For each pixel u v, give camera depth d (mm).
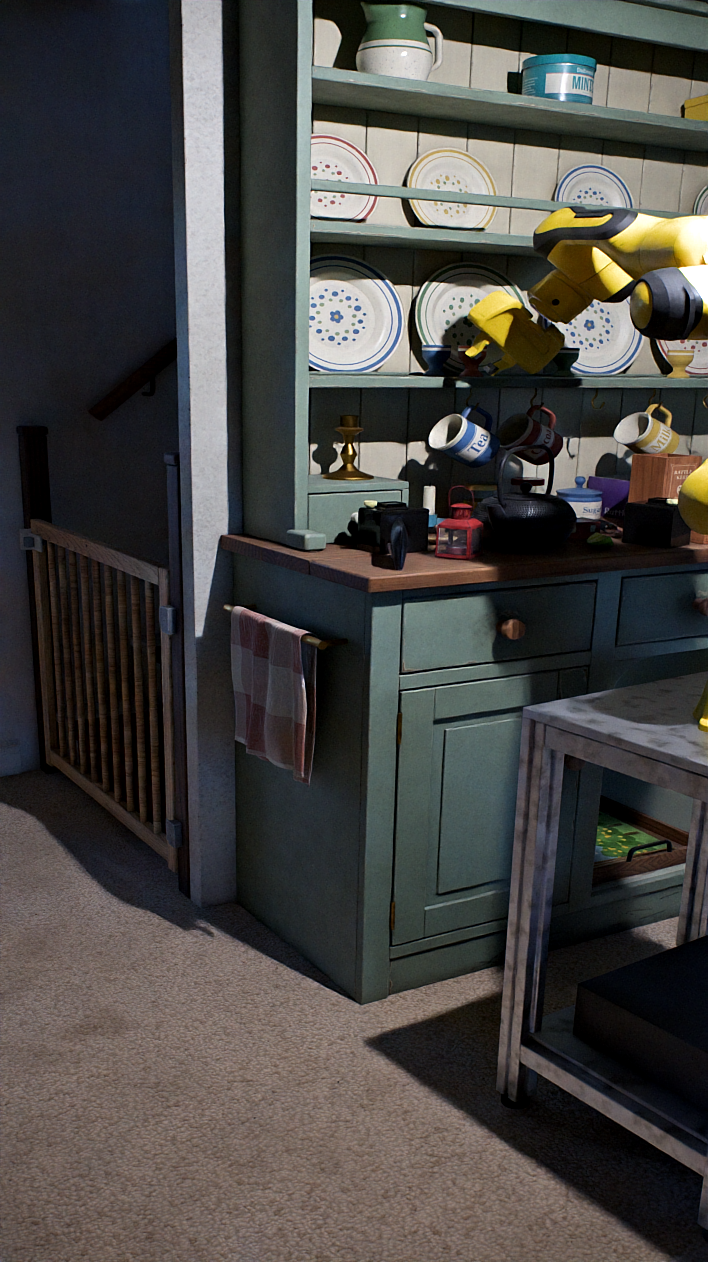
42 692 3021
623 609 2060
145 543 3119
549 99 2018
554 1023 1755
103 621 3126
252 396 2069
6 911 2359
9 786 3034
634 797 2637
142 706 2496
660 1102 1573
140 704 2492
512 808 2076
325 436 2193
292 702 1960
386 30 1896
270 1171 1622
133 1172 1616
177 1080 1821
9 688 3057
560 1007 2043
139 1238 1496
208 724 2267
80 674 2791
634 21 2046
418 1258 1470
